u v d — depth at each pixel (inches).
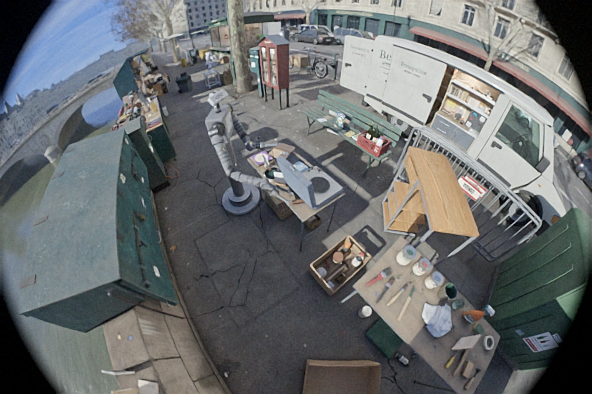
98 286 23.73
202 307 66.02
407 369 47.79
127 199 48.00
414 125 125.47
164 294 41.79
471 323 33.84
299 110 173.63
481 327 31.35
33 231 22.49
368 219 94.29
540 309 24.34
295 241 87.06
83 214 33.00
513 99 57.89
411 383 43.65
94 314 26.31
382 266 48.79
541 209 60.16
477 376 23.24
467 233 44.27
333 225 92.44
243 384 47.56
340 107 122.15
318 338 59.65
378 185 109.85
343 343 57.86
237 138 142.87
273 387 47.43
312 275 75.90
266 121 159.61
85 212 33.63
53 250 23.06
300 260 80.97
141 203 59.36
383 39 108.68
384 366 50.19
